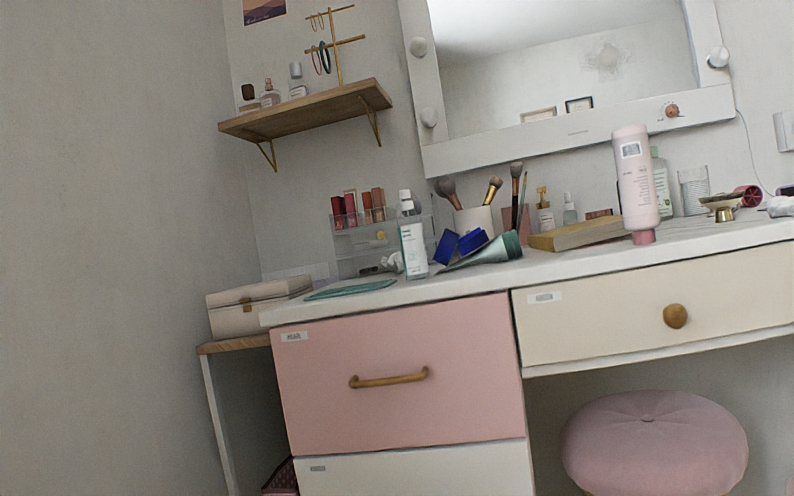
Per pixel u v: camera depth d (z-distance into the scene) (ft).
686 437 2.076
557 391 3.475
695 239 1.697
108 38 2.426
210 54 3.550
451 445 2.022
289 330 2.116
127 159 2.512
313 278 3.469
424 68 3.357
